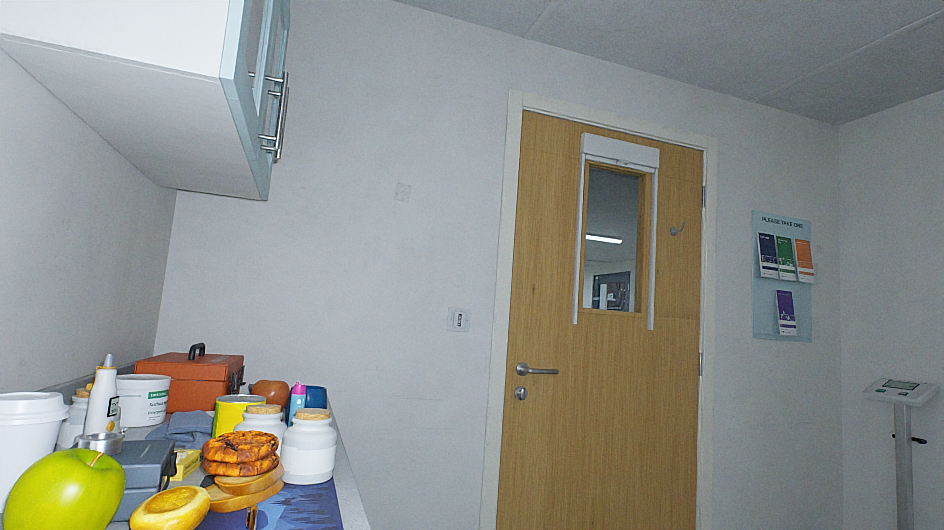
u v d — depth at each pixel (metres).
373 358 1.713
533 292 1.941
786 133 2.481
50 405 0.598
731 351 2.243
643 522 2.016
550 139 2.026
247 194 1.370
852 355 2.423
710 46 1.992
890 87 2.200
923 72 2.065
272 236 1.638
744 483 2.202
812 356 2.408
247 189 1.312
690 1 1.735
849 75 2.128
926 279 2.168
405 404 1.736
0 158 0.670
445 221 1.843
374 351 1.716
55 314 0.869
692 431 2.136
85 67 0.679
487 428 1.811
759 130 2.421
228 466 0.614
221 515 0.596
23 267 0.754
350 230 1.724
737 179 2.345
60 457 0.480
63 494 0.459
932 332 2.127
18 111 0.698
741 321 2.278
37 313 0.809
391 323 1.744
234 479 0.605
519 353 1.898
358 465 1.666
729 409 2.210
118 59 0.650
